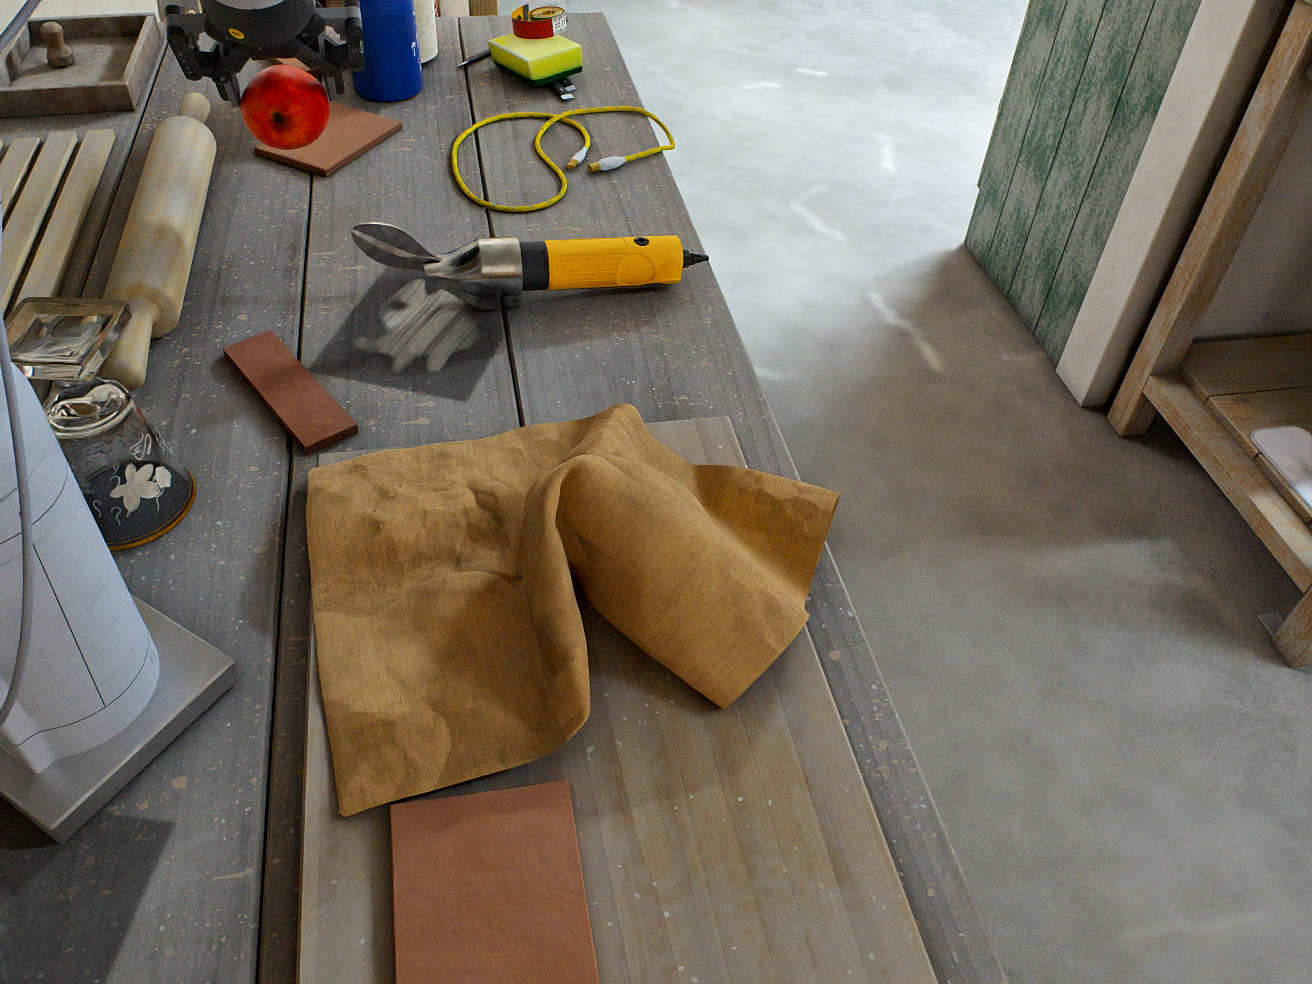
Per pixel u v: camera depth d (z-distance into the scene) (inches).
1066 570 71.25
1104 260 78.66
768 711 22.72
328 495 25.92
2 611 17.87
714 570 22.52
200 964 18.91
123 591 20.79
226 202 37.81
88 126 41.58
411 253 32.20
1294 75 60.92
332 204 38.00
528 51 44.85
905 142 115.82
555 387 31.13
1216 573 71.66
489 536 25.75
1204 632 67.88
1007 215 92.48
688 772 21.58
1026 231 89.70
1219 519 75.48
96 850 20.34
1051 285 86.93
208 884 19.99
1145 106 72.64
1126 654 66.32
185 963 18.91
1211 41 65.09
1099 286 79.64
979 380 85.80
